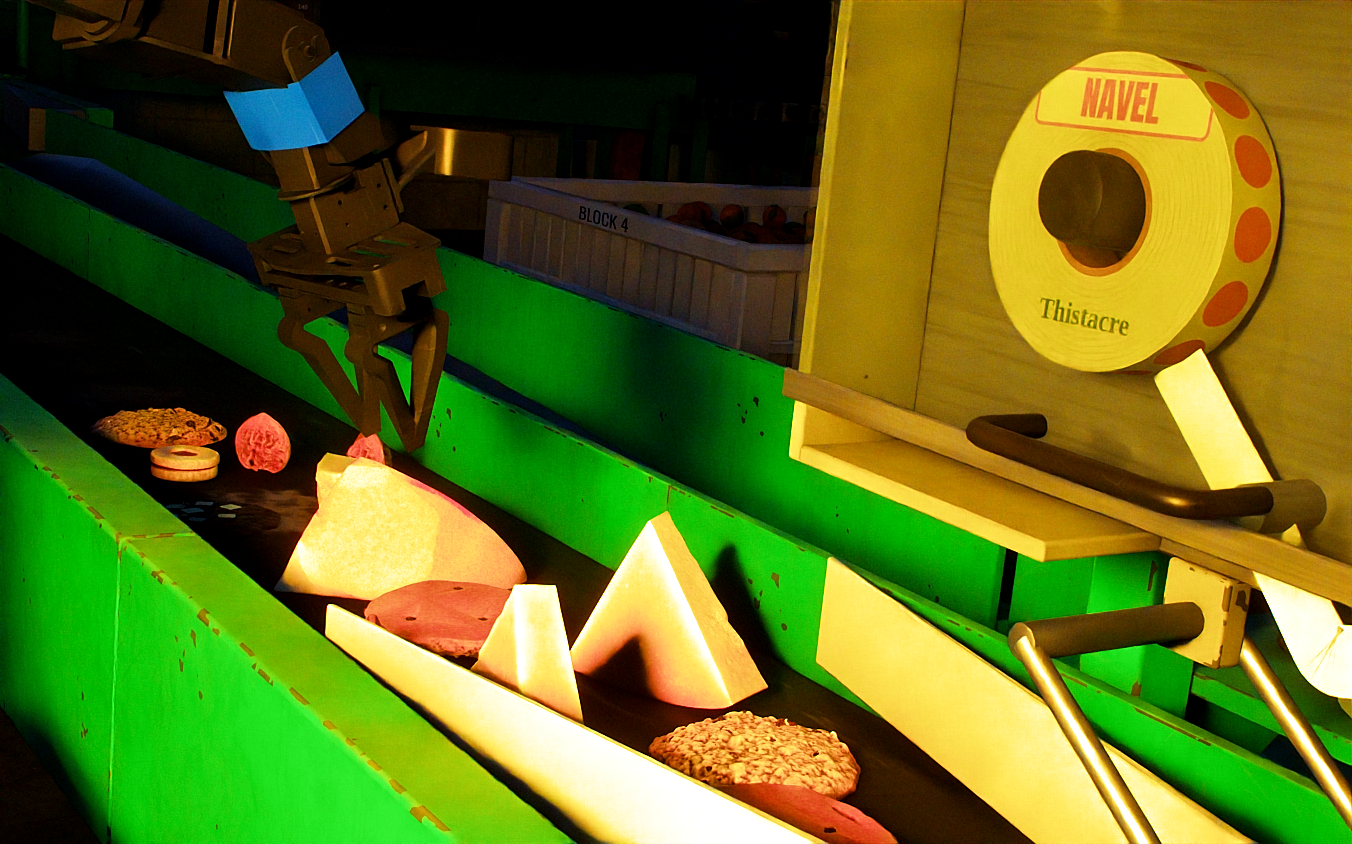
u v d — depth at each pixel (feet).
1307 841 2.685
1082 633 2.206
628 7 21.581
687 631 3.402
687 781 2.467
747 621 3.802
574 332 6.208
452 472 4.861
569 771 2.629
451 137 3.343
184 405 5.413
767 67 22.932
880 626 3.358
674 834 2.489
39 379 5.575
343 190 3.282
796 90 23.257
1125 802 2.058
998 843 2.951
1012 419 2.198
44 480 3.792
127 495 3.671
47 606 3.809
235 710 2.944
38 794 9.406
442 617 3.566
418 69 20.553
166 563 3.286
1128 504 2.108
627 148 24.723
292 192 3.257
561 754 2.638
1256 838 2.760
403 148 3.364
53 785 9.523
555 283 15.847
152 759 3.292
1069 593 4.431
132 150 9.899
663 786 2.496
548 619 3.000
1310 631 2.133
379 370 3.234
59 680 3.757
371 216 3.303
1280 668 3.125
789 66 23.099
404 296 3.242
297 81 3.127
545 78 21.394
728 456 5.505
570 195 15.693
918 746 3.229
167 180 9.463
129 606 3.366
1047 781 2.858
